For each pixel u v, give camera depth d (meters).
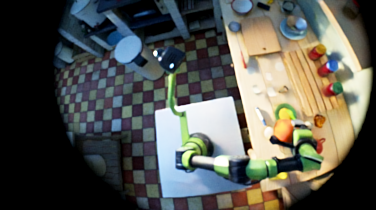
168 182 0.724
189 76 1.801
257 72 0.871
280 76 0.845
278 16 1.013
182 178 0.727
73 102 1.858
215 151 0.765
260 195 1.227
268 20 0.983
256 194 1.236
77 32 1.640
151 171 1.423
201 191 0.692
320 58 0.827
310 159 0.325
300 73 0.808
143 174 1.416
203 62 1.854
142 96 1.771
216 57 1.860
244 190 1.266
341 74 0.753
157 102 1.719
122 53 1.320
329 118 0.717
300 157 0.335
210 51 1.905
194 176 0.726
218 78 1.746
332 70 0.680
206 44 1.958
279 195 1.201
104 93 1.852
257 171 0.326
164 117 0.870
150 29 2.049
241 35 0.986
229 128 0.804
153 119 1.644
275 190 1.227
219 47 1.912
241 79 0.866
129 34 1.723
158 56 0.496
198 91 1.712
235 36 0.989
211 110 0.854
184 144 0.643
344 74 0.729
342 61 0.734
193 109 0.869
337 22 0.440
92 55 2.039
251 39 0.940
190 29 1.899
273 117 0.763
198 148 0.611
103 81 1.928
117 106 1.758
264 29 0.958
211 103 0.870
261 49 0.903
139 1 1.396
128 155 1.510
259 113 0.764
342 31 0.425
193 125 0.833
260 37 0.938
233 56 0.932
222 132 0.800
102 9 1.249
